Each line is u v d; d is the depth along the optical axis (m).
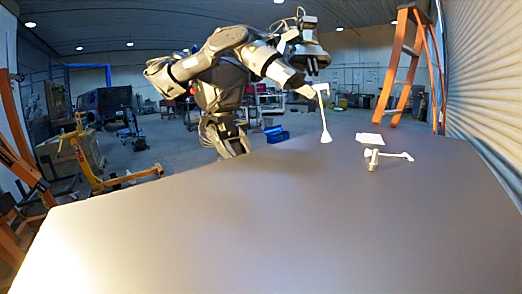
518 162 0.319
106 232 0.188
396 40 0.982
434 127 0.889
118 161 2.409
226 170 0.433
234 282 0.144
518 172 0.304
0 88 0.383
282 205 0.287
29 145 1.104
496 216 0.128
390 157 0.449
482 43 0.652
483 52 0.661
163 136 4.075
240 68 0.804
